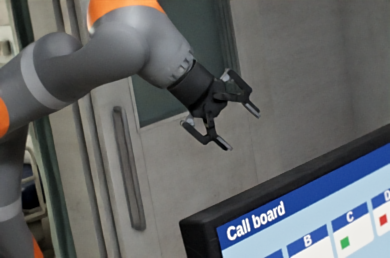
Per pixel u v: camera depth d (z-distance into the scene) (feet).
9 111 5.917
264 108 13.557
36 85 5.800
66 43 5.775
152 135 12.106
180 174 12.463
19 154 6.513
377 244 5.118
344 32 15.484
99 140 11.647
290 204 4.660
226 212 4.371
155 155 12.151
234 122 13.138
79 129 11.818
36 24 11.799
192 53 5.661
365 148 5.106
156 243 12.206
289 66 14.606
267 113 13.605
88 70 5.496
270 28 14.280
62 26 11.586
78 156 11.870
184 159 12.504
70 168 12.054
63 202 12.570
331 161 4.905
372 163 5.132
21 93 5.863
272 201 4.574
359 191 5.037
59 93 5.796
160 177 12.221
